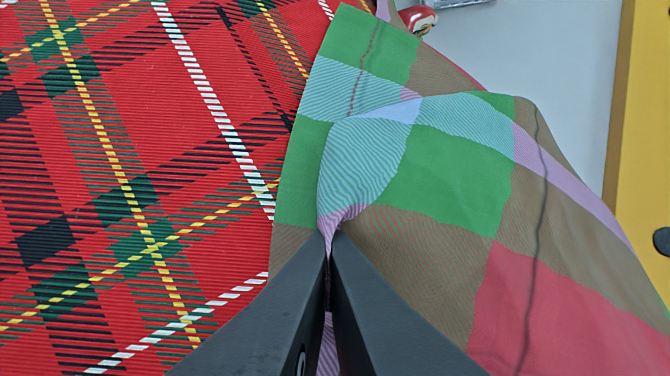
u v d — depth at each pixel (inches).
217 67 6.35
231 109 6.14
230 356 2.98
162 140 6.02
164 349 5.19
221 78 6.29
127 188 5.81
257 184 5.79
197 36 6.52
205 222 5.65
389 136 5.49
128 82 6.31
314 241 4.55
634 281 6.26
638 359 5.24
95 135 6.06
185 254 5.53
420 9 11.37
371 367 2.96
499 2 13.54
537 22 13.28
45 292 5.41
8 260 5.54
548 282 5.26
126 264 5.50
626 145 11.12
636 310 5.79
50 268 5.50
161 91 6.25
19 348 5.20
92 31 6.59
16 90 6.30
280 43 6.73
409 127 5.69
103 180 5.85
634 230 10.46
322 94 6.26
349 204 4.70
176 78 6.31
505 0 13.55
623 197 10.71
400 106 5.99
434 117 5.94
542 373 4.76
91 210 5.73
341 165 5.05
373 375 2.92
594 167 11.83
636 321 5.63
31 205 5.76
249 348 3.05
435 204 5.14
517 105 7.12
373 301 3.58
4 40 6.58
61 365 5.14
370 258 4.87
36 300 5.38
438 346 3.09
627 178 10.85
